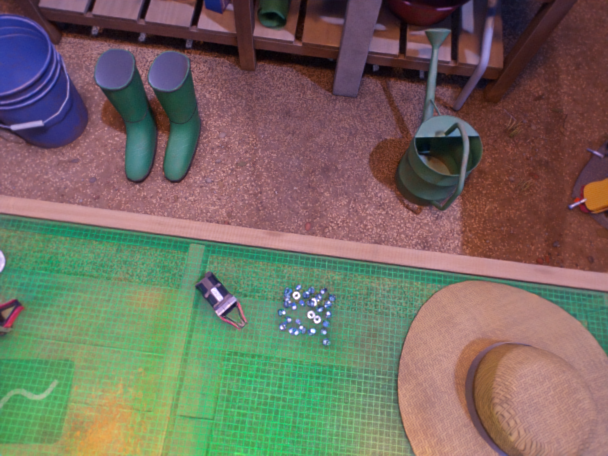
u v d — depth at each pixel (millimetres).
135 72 1393
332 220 1632
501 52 1698
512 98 1854
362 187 1684
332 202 1657
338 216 1639
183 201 1631
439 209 1531
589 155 1777
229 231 869
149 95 1778
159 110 1757
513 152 1766
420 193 1580
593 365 816
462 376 788
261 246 864
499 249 1624
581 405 686
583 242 1648
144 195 1631
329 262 900
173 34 1723
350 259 874
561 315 851
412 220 1647
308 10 1726
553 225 1666
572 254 1630
